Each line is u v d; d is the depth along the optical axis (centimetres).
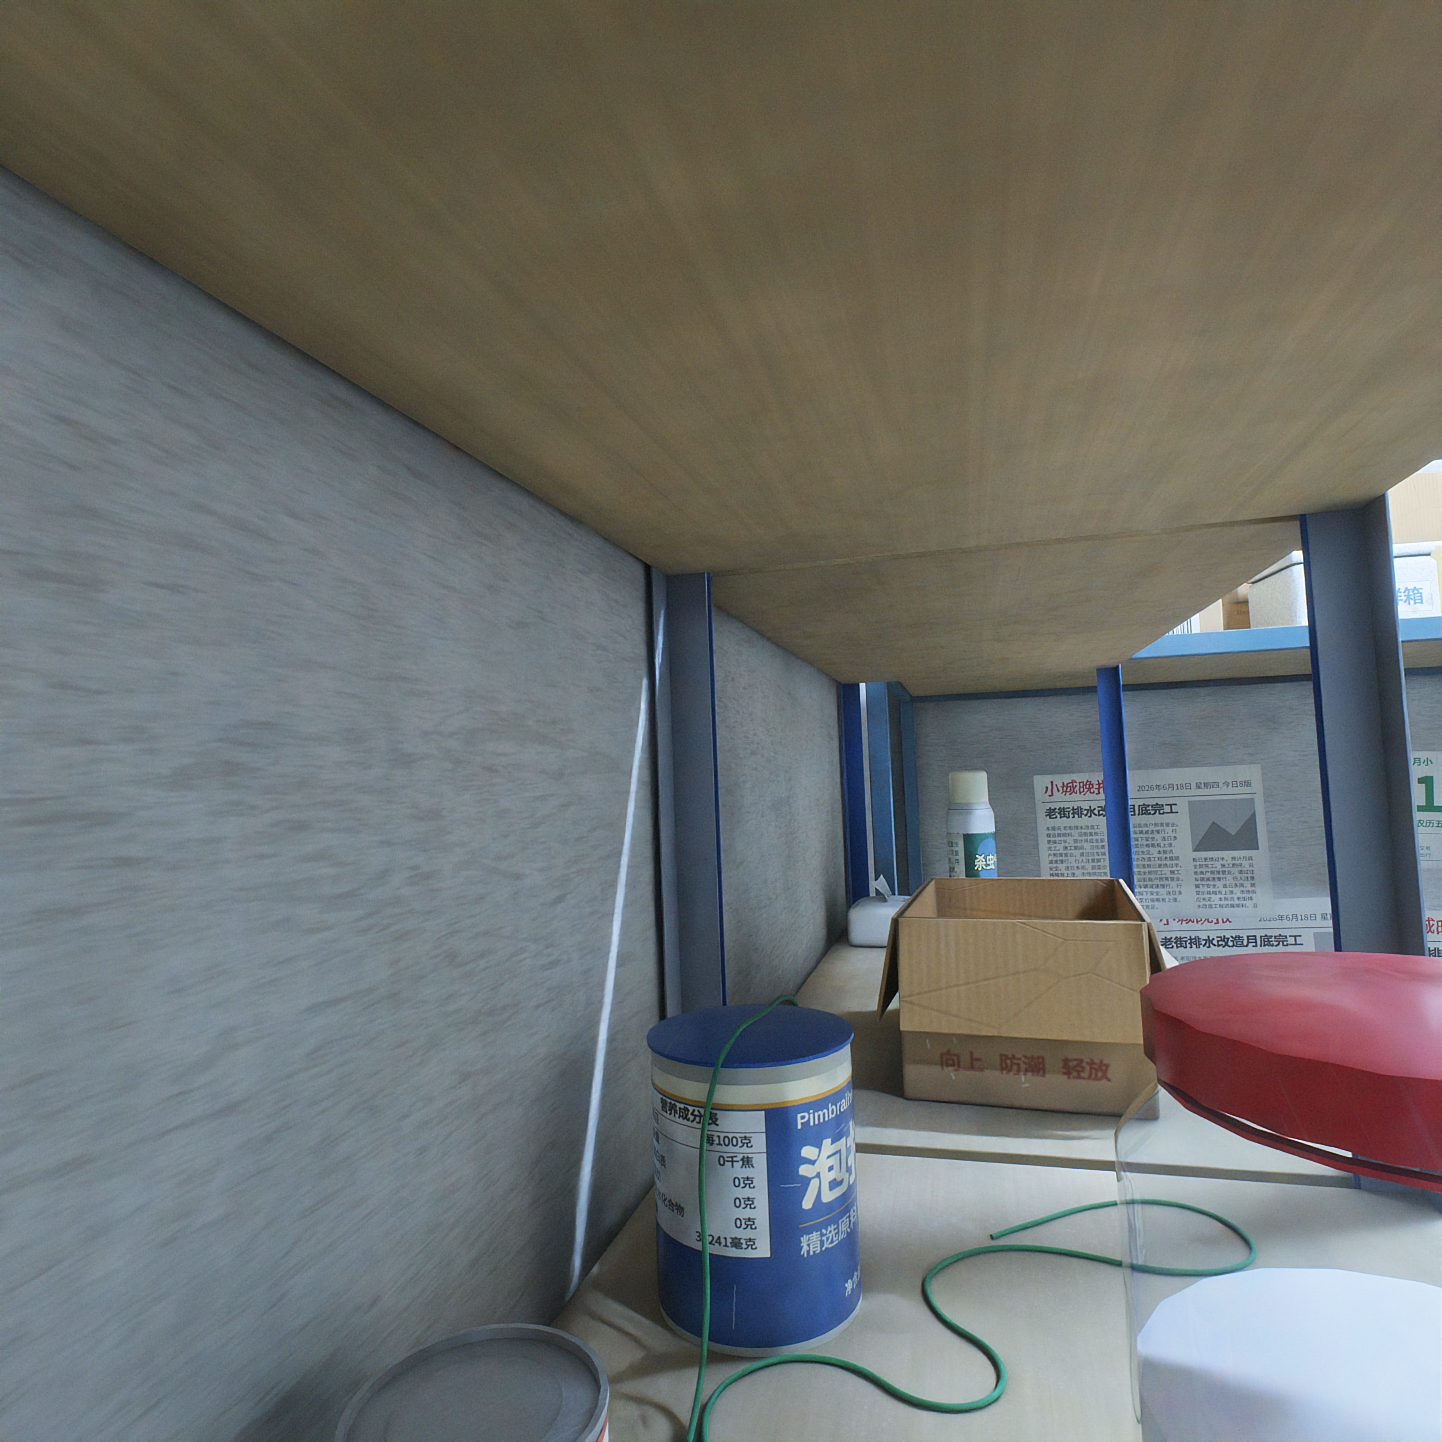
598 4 16.9
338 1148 30.9
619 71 18.6
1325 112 20.6
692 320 28.9
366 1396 26.7
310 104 19.2
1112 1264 46.1
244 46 17.6
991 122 20.5
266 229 23.4
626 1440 35.2
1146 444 42.1
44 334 22.3
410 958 35.3
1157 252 26.0
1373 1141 16.6
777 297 27.7
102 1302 22.4
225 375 27.9
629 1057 56.5
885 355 31.9
